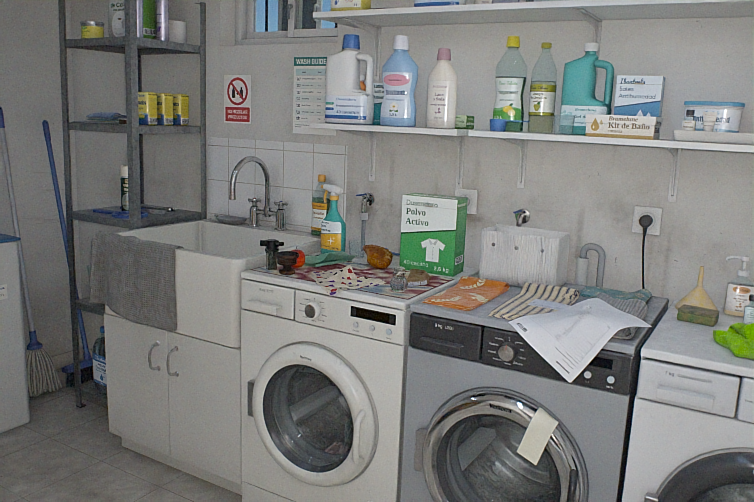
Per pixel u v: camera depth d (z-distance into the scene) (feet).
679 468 5.203
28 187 10.771
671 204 6.811
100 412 10.048
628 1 5.920
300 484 7.181
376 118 8.063
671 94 6.665
